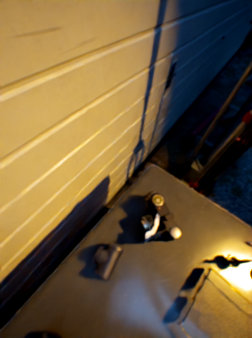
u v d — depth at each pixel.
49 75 0.258
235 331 0.304
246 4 1.276
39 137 0.307
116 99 0.453
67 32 0.243
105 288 0.329
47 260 0.648
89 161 0.513
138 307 0.315
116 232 0.396
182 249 0.383
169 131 1.396
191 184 0.803
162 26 0.455
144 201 0.449
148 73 0.527
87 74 0.319
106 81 0.377
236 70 2.267
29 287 0.639
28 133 0.279
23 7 0.185
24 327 0.288
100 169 0.616
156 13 0.396
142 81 0.523
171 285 0.340
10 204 0.330
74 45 0.263
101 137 0.496
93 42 0.290
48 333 0.275
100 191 0.745
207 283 0.347
